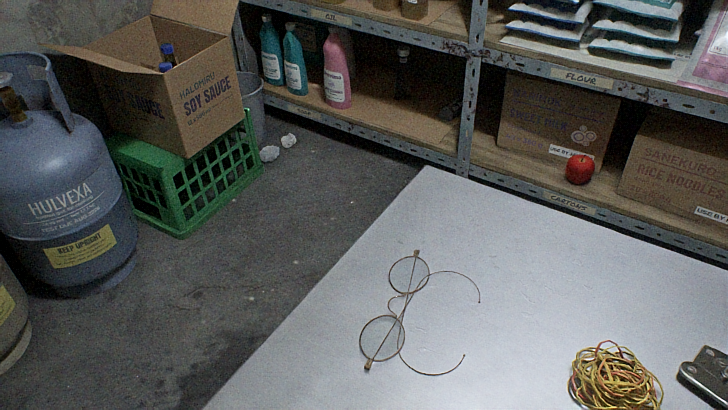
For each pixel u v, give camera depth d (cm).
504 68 189.9
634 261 46.8
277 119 216.6
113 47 160.0
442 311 43.5
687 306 43.2
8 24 136.8
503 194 53.7
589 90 150.7
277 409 37.7
